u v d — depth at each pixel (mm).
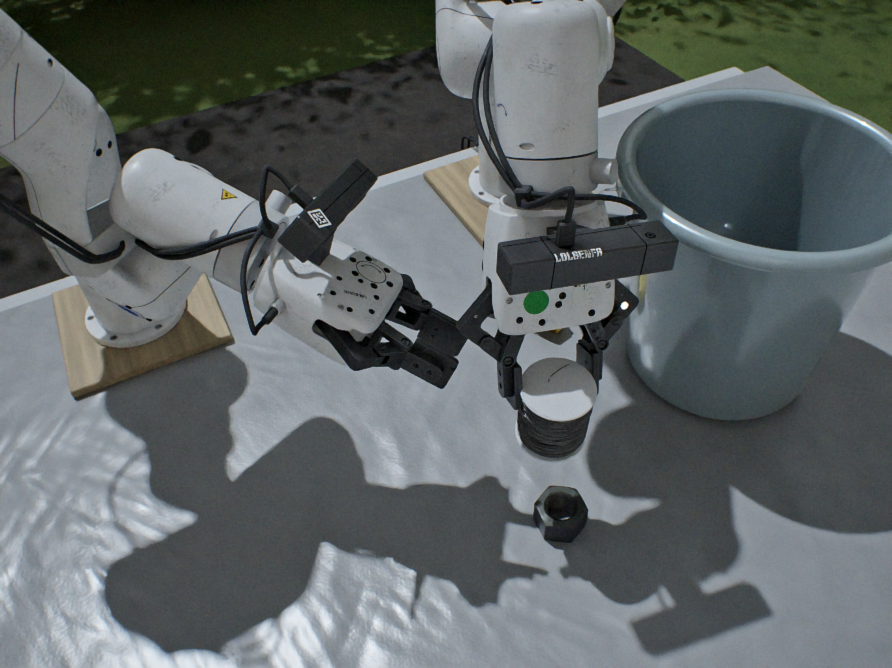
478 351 925
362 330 600
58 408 889
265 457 830
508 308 592
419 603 709
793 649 663
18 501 801
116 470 825
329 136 2757
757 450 810
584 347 650
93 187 797
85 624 705
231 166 2649
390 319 673
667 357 798
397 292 656
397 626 694
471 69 596
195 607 713
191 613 709
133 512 788
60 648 689
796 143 812
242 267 573
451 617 698
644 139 767
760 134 823
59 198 591
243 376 912
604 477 795
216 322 960
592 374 642
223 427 860
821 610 686
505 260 513
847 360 891
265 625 699
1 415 885
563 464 809
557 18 505
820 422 831
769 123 812
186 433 857
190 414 875
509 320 596
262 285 606
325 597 716
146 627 701
